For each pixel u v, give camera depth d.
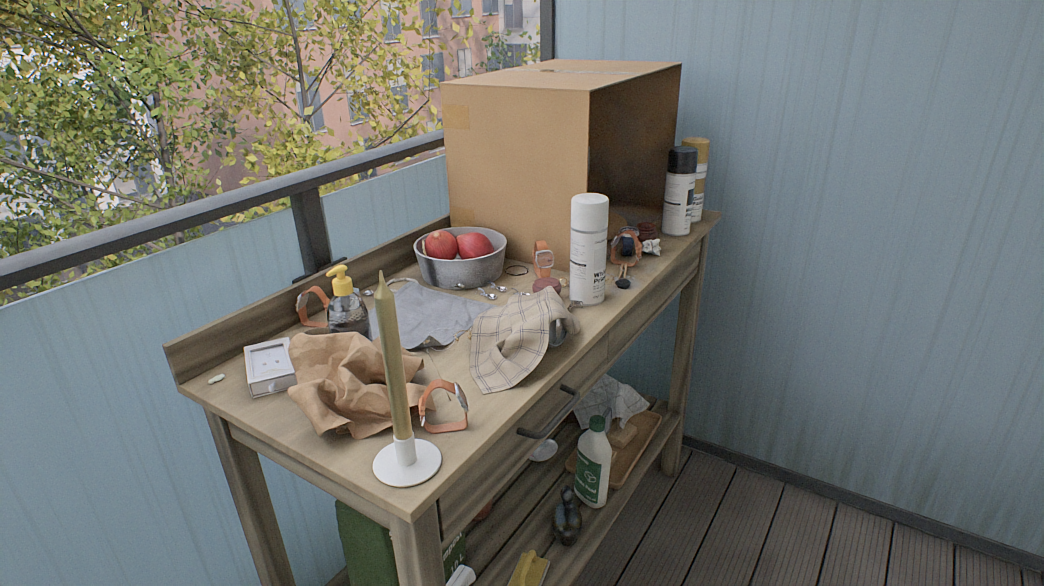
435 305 1.125
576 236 1.052
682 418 1.795
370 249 1.205
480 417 0.822
